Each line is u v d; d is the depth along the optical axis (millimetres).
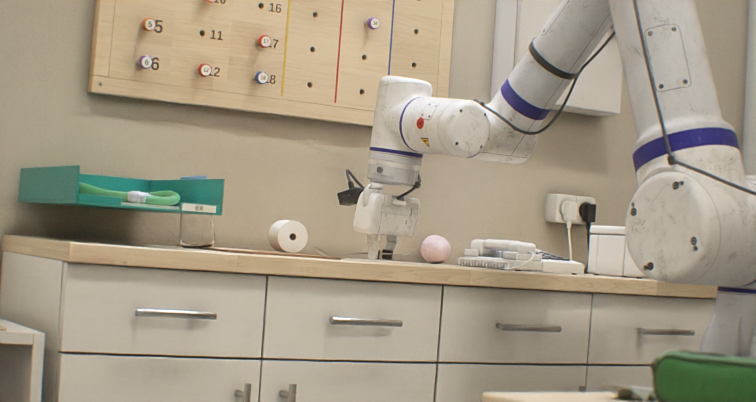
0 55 2362
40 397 2003
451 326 2404
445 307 2397
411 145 2417
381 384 2330
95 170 2460
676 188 1848
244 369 2195
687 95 1909
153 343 2112
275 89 2614
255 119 2628
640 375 2641
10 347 2104
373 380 2322
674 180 1852
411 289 2360
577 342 2555
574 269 2665
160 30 2488
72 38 2432
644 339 2645
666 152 1884
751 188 1916
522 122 2411
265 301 2219
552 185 3009
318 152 2701
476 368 2434
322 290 2268
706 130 1879
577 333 2555
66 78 2428
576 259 3048
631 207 1912
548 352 2519
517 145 2447
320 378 2268
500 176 2934
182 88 2513
